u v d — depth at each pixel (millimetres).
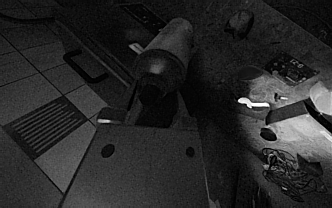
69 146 391
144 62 124
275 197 575
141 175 61
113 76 284
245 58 440
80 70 273
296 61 363
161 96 128
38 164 344
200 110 706
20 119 383
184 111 119
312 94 360
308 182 512
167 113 607
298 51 355
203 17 443
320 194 697
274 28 356
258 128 565
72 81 513
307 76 367
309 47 339
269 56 398
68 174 355
